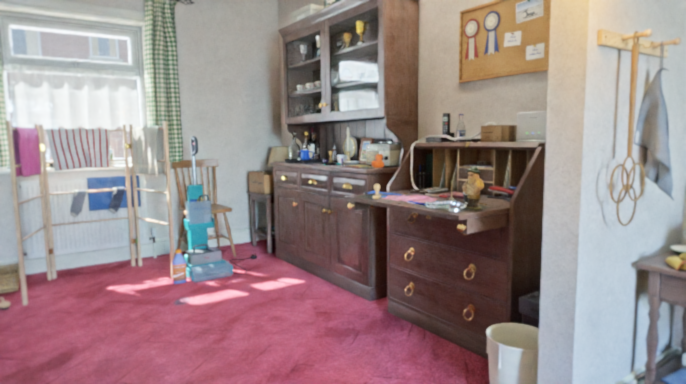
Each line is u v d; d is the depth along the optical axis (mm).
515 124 2443
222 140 4429
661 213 1715
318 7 3593
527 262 2034
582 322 1446
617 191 1504
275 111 4721
